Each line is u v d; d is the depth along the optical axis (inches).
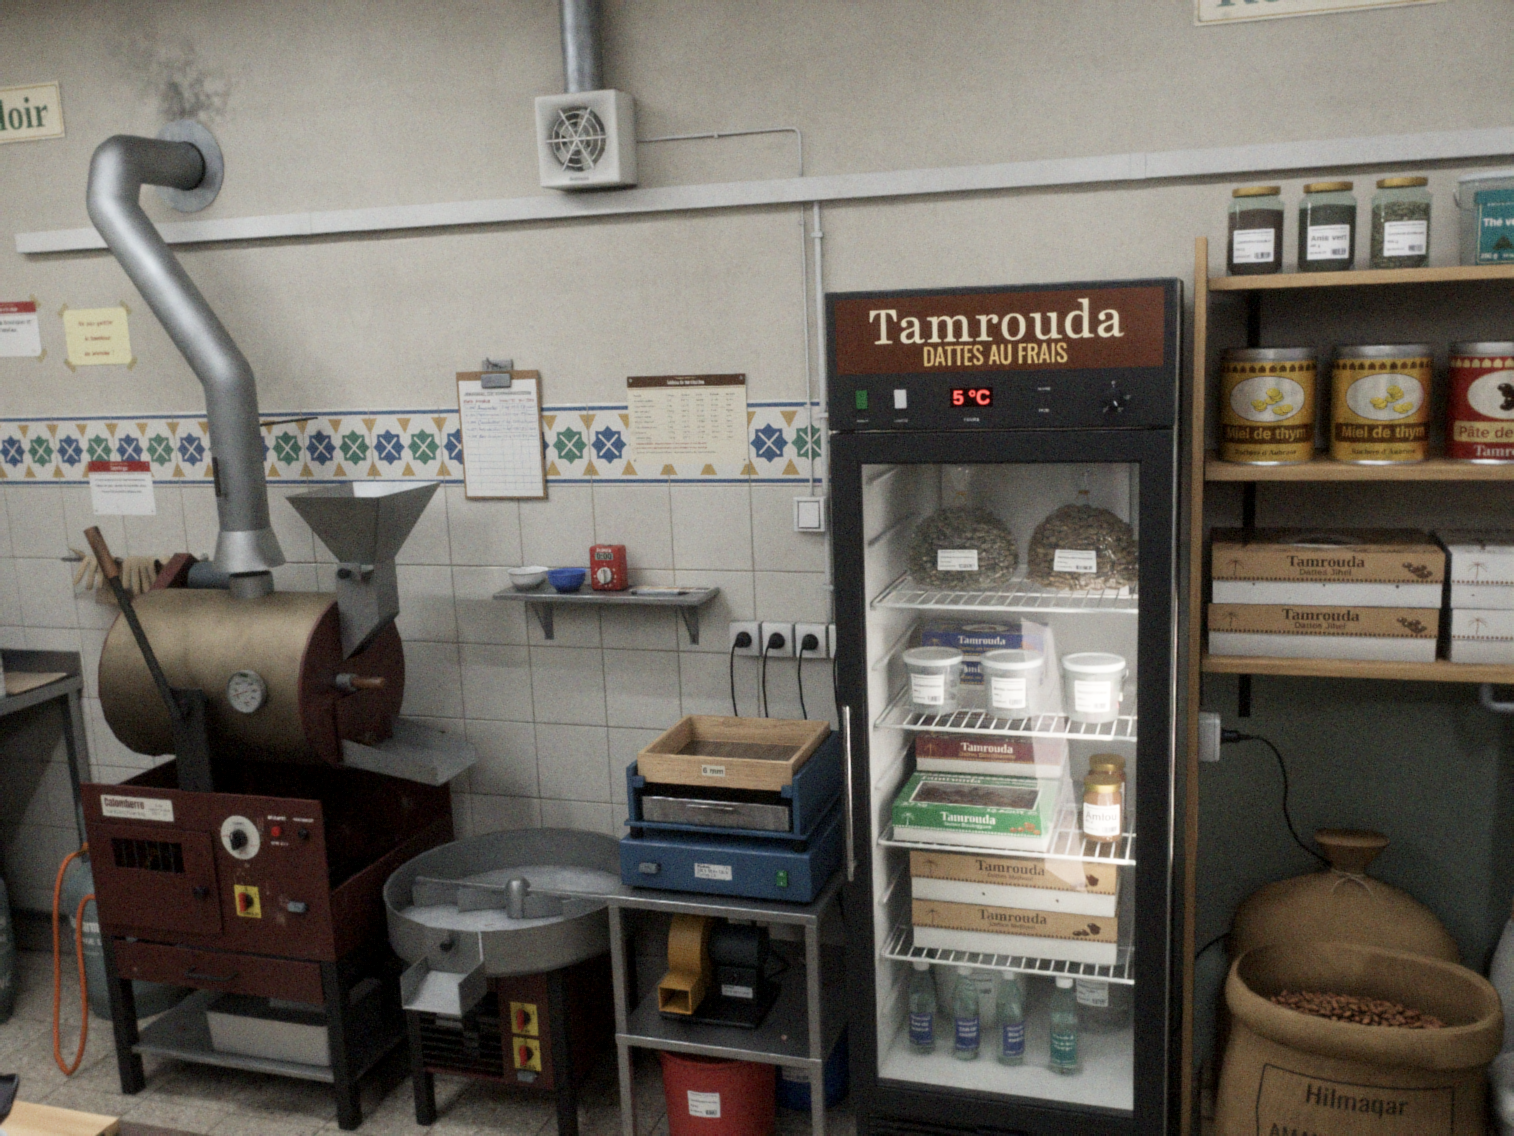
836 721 130.28
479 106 129.78
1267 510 115.32
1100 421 92.92
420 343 136.30
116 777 158.31
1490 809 114.38
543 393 133.32
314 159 136.09
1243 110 110.20
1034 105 114.88
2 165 147.47
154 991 148.64
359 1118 127.41
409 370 137.23
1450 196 106.94
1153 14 110.87
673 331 128.15
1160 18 110.77
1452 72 105.36
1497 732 113.11
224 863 125.17
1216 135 111.13
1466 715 113.59
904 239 120.14
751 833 111.84
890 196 119.82
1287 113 109.28
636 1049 135.65
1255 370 102.15
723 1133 117.86
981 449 95.70
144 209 143.08
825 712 130.45
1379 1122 92.88
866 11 117.58
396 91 132.06
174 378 145.89
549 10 125.97
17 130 145.76
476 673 141.21
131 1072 133.54
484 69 128.94
